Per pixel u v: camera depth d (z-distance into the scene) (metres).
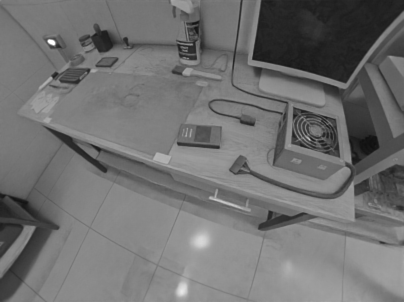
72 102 0.595
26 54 0.973
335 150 0.324
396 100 0.356
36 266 0.951
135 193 1.219
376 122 0.362
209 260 0.966
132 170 1.106
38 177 1.325
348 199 0.344
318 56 0.411
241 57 0.657
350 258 0.867
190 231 1.063
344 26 0.318
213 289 0.878
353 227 0.856
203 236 1.042
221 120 0.489
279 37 0.414
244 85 0.563
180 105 0.528
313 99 0.497
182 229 1.073
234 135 0.459
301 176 0.385
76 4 0.670
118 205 1.178
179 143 0.439
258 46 0.461
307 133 0.346
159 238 1.050
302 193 0.356
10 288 0.888
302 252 0.934
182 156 0.437
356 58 0.363
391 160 0.304
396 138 0.288
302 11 0.333
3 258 0.802
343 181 0.368
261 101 0.519
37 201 1.217
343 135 0.435
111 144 0.473
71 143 0.936
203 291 0.875
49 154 1.400
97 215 1.144
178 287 0.893
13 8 0.802
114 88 0.608
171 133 0.474
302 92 0.515
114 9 0.660
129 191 1.229
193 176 0.416
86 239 1.056
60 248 1.019
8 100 0.954
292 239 0.983
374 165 0.341
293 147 0.331
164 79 0.606
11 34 0.872
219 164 0.418
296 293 0.816
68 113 0.563
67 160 1.415
